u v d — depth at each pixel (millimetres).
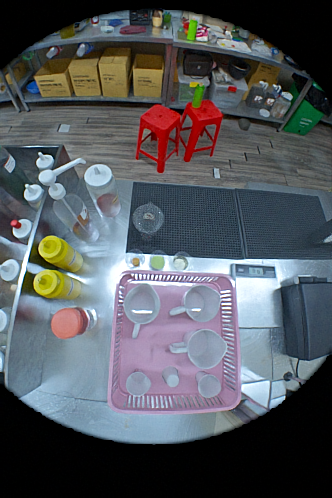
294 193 807
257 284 616
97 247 668
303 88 1611
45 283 432
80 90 1913
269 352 555
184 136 2012
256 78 1840
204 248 674
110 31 1391
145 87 1910
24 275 438
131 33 1427
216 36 1411
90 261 647
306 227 730
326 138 2221
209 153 1933
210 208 746
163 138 1475
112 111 2128
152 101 1997
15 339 393
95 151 1871
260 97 1903
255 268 645
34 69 2154
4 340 478
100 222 706
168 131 1449
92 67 1693
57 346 538
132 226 694
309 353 454
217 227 710
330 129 2331
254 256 671
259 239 705
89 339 552
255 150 1996
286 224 732
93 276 628
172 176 1792
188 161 1865
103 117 2080
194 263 662
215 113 1526
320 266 677
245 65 1733
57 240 484
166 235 694
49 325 560
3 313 403
